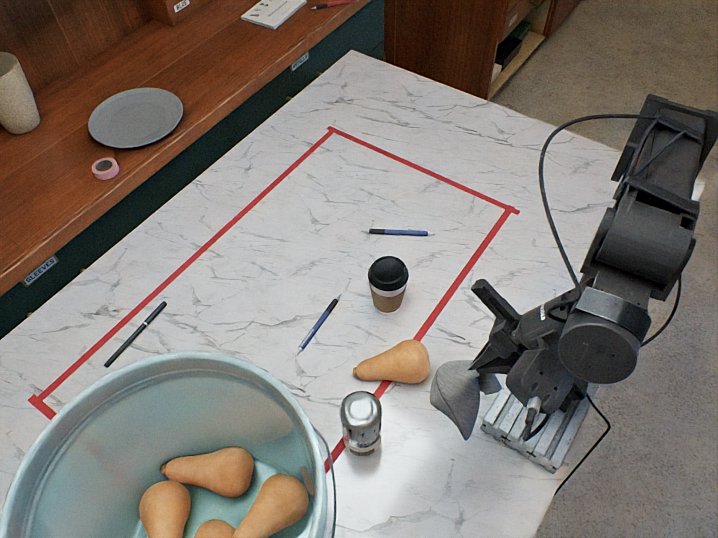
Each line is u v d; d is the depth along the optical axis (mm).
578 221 1118
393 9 2403
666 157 562
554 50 2879
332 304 1007
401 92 1378
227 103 1290
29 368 961
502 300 601
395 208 1153
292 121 1326
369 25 1678
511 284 1034
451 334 976
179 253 1100
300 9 1507
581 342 483
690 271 2045
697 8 3071
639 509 1573
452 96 1363
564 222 1118
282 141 1285
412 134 1286
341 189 1190
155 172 1201
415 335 976
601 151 1235
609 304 475
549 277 1041
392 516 804
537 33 2764
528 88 2701
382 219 1137
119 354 965
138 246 1113
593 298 484
